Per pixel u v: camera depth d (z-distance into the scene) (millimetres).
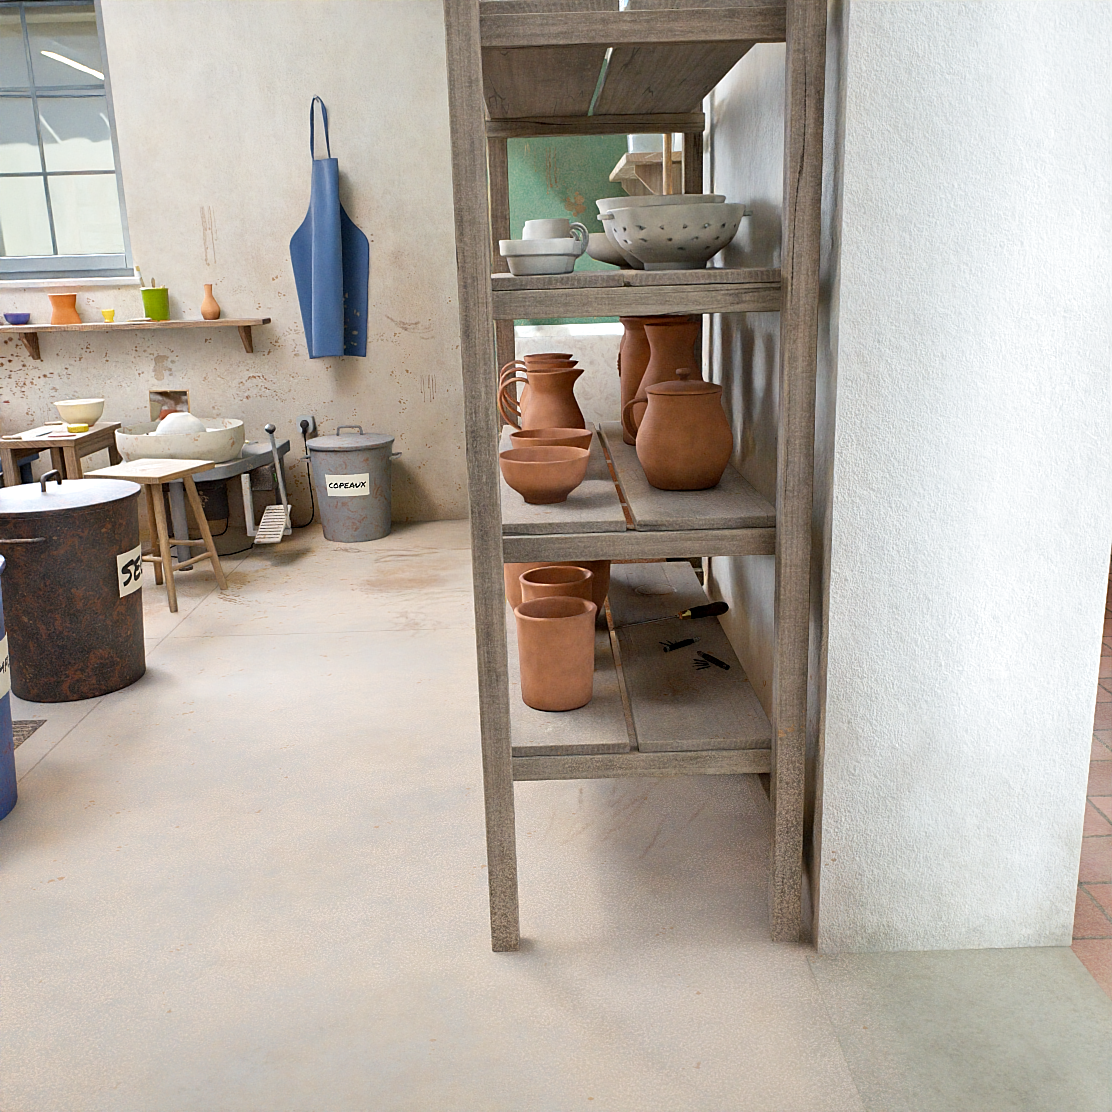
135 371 4758
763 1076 1514
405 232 4628
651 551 1686
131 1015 1680
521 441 1996
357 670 3107
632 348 2310
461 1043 1597
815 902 1780
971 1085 1484
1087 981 1688
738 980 1718
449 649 3255
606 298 1590
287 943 1849
